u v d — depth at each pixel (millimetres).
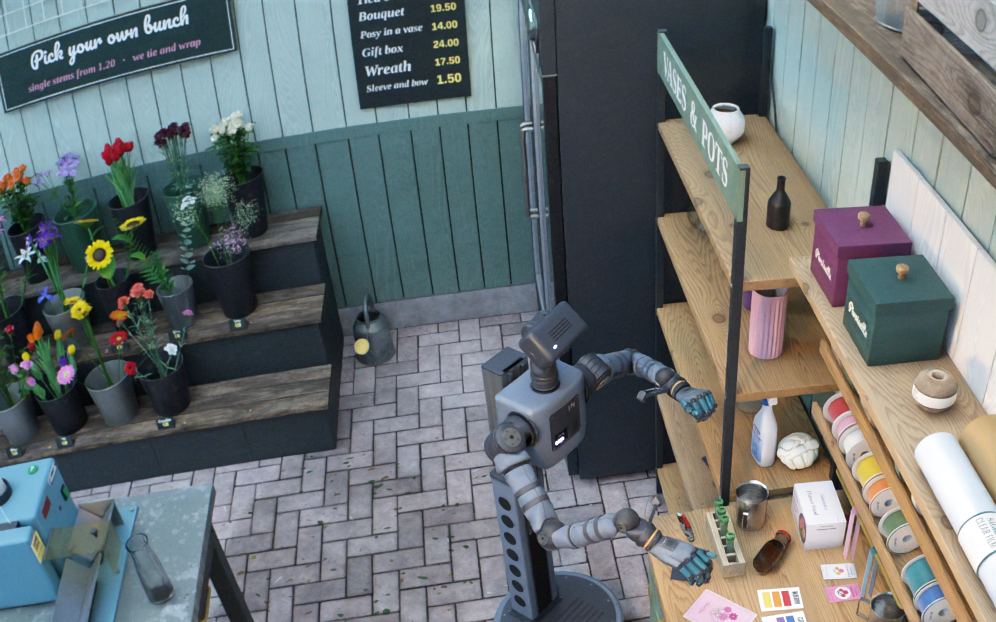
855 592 2652
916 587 2163
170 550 2603
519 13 3872
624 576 3848
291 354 4192
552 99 2993
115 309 3828
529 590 3265
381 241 4551
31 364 3579
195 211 3822
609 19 2849
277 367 4215
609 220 3350
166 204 3868
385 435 4336
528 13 3252
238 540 3847
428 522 3982
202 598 2674
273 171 4136
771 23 2937
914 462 1836
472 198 4531
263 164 4097
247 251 4005
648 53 2961
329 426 4164
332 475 4141
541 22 2800
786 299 2642
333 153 4170
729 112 2935
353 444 4284
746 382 2668
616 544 3962
